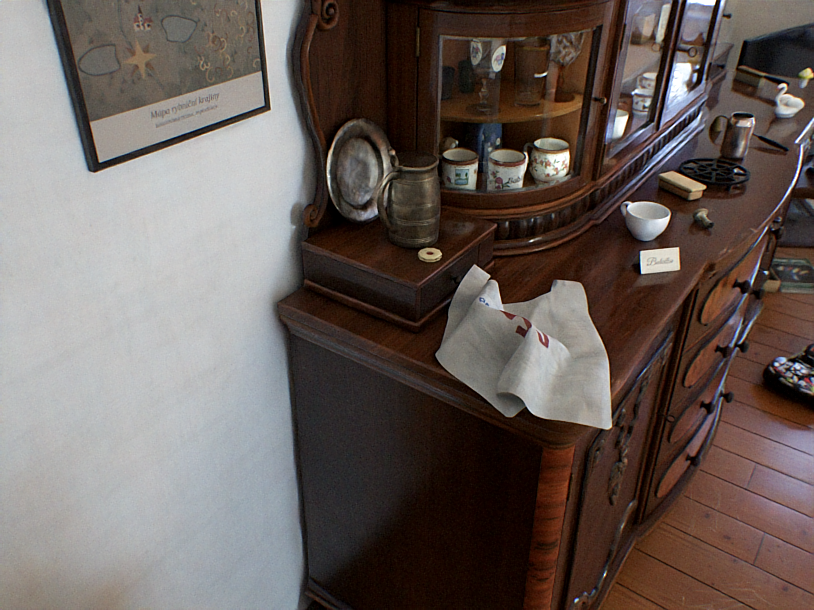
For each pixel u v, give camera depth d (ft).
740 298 6.681
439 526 4.996
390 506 5.227
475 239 4.817
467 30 4.597
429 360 4.299
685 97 6.926
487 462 4.453
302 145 4.684
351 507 5.521
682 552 7.427
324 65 4.468
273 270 4.822
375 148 5.013
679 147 7.032
